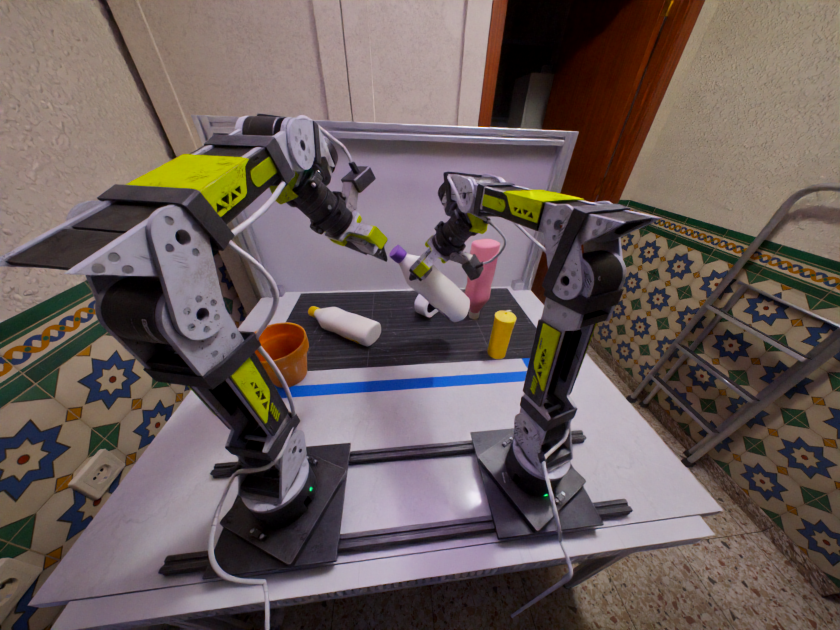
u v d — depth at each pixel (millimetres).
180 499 476
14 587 479
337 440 575
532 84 2188
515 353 819
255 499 384
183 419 604
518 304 1057
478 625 858
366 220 949
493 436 567
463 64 795
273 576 401
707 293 1258
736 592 941
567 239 288
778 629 873
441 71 805
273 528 413
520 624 863
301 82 784
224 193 233
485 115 1309
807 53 931
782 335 1018
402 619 863
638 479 530
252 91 784
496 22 1124
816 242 927
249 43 727
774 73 1013
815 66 915
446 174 478
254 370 294
